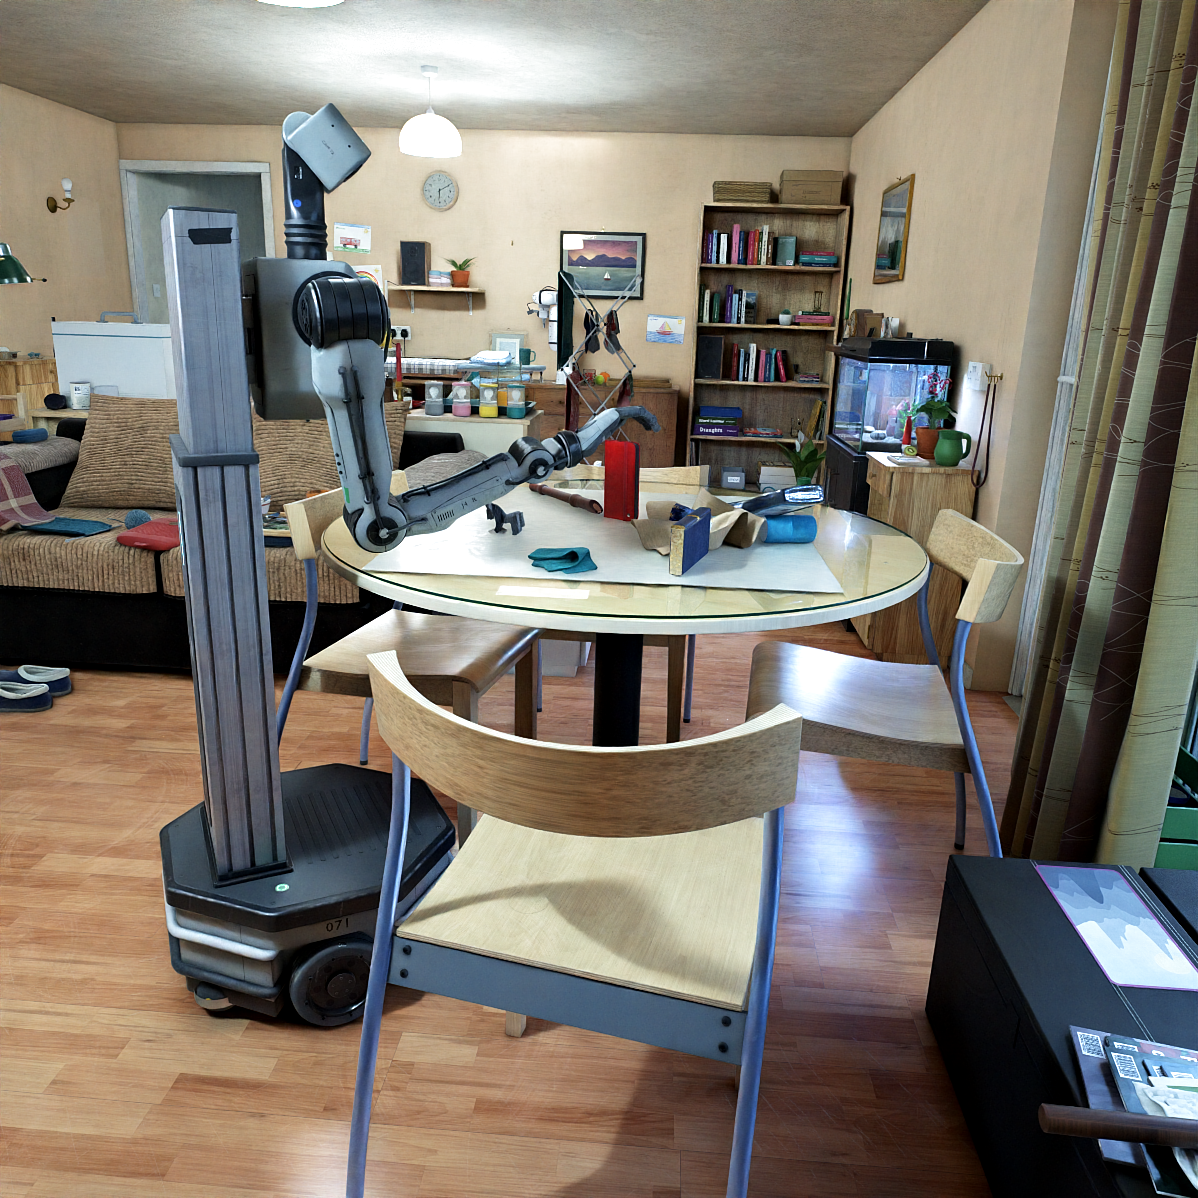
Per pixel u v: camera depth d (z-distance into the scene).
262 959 1.537
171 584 2.955
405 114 5.719
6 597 3.027
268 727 1.548
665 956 1.131
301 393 1.472
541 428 6.174
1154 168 1.727
